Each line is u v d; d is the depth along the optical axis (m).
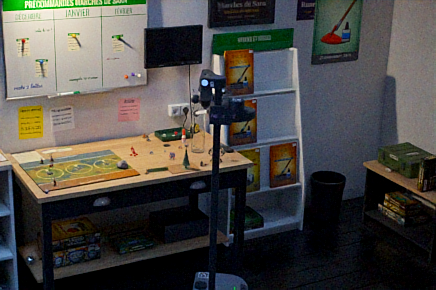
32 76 4.494
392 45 5.716
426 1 5.348
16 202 4.609
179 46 4.840
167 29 4.764
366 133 5.904
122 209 5.075
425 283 4.806
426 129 5.513
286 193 5.565
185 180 4.393
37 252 4.642
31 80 4.498
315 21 5.351
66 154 4.578
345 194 5.985
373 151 5.997
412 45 5.528
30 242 4.762
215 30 4.996
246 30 5.108
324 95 5.593
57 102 4.629
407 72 5.611
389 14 5.651
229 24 5.006
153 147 4.742
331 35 5.455
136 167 4.416
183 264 4.937
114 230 4.957
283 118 5.290
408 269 4.972
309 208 5.830
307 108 5.555
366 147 5.949
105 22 4.606
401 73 5.669
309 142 5.661
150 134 4.972
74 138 4.755
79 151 4.633
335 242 5.303
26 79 4.482
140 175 4.303
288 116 5.305
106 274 4.788
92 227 4.593
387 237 5.402
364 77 5.722
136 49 4.757
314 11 5.322
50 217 4.057
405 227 5.381
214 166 3.957
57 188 4.069
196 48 4.903
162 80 4.923
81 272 4.455
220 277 4.470
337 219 5.658
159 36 4.753
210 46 5.015
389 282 4.804
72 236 4.485
